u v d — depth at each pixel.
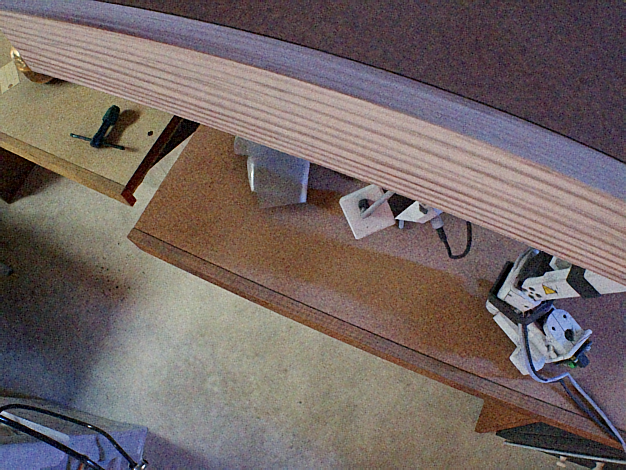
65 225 1.641
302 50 0.137
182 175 0.557
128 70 0.168
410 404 1.364
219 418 1.355
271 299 0.491
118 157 0.668
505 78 0.131
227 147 0.573
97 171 0.658
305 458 1.304
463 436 1.317
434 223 0.391
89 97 0.723
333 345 1.446
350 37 0.139
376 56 0.136
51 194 1.701
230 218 0.531
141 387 1.394
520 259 0.395
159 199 0.544
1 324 1.478
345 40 0.139
